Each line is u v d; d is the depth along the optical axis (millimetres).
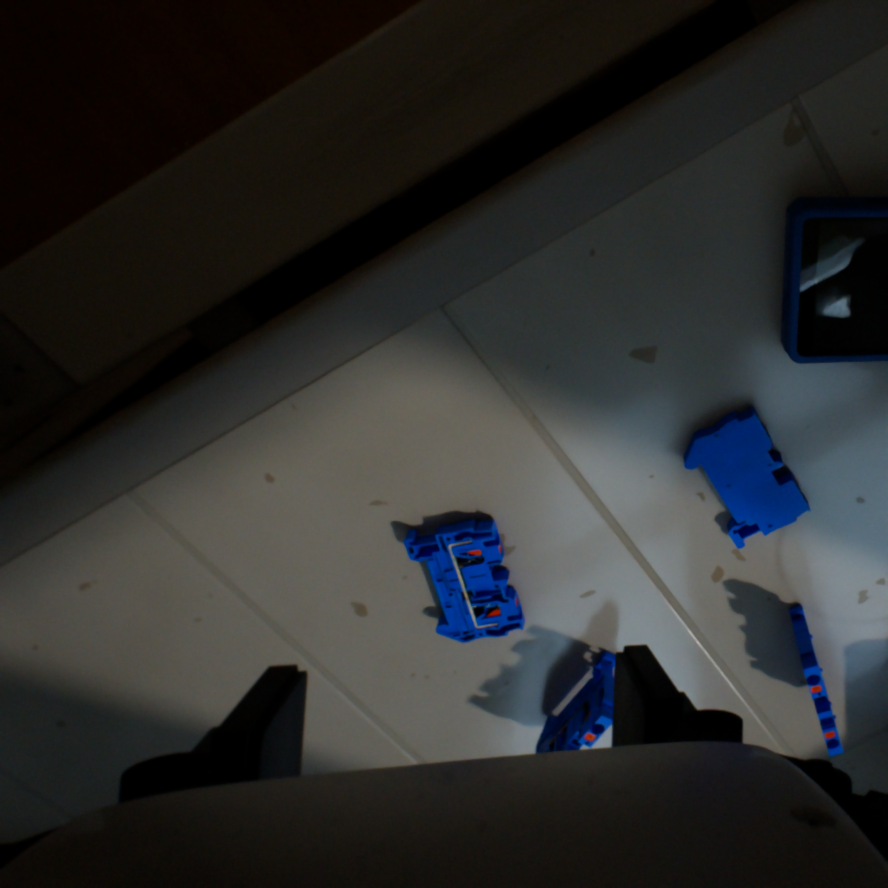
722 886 80
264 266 474
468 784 103
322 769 371
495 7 434
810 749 401
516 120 459
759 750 121
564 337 302
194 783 120
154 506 310
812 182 289
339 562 329
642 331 304
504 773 107
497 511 328
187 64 996
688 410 319
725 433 318
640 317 302
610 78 781
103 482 305
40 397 490
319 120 446
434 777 106
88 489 305
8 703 339
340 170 458
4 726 343
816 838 93
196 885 78
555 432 317
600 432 319
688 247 293
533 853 84
